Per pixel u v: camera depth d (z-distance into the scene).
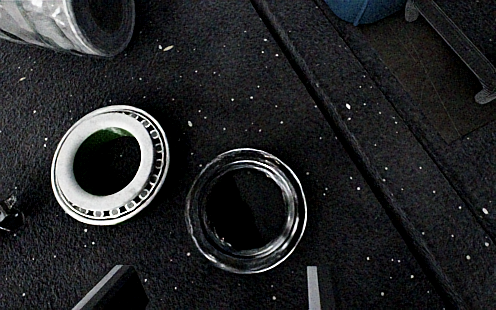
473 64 0.133
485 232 0.137
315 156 0.155
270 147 0.159
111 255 0.150
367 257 0.138
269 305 0.136
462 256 0.134
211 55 0.180
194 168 0.159
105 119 0.151
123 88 0.179
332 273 0.080
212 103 0.170
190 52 0.182
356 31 0.175
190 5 0.193
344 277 0.136
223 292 0.139
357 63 0.169
